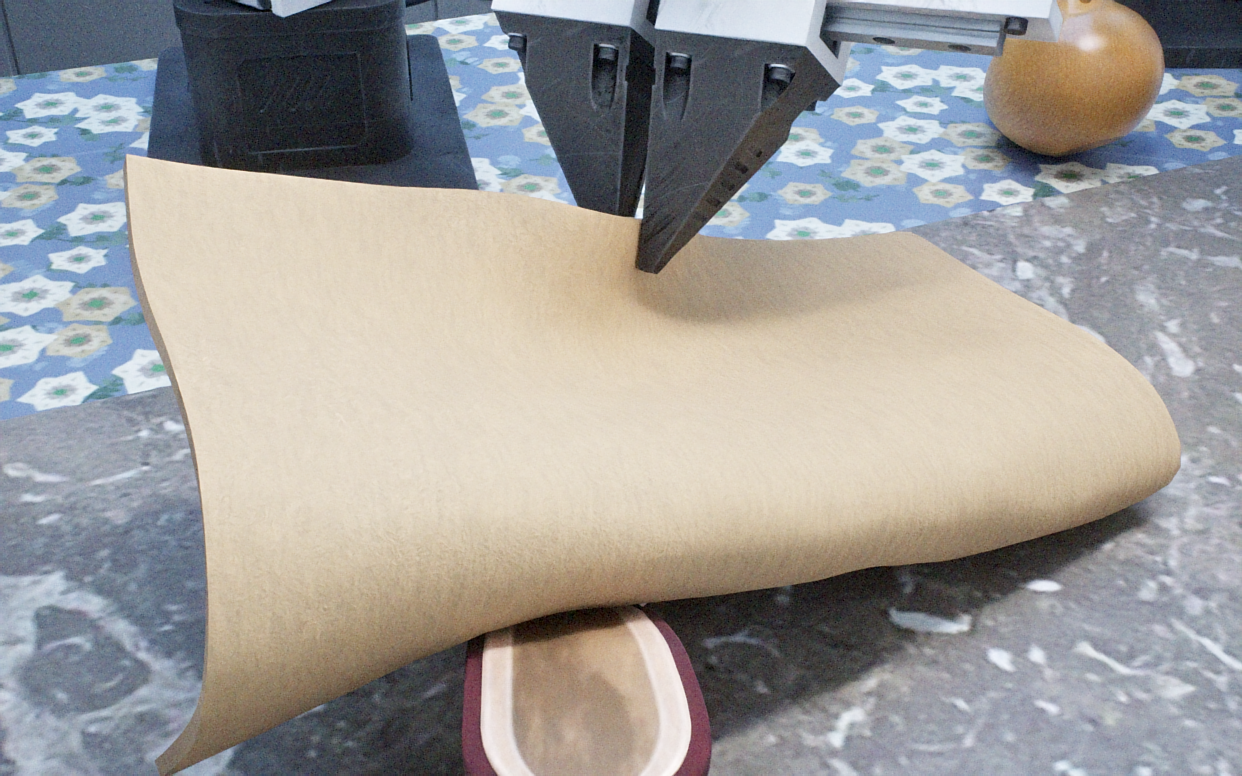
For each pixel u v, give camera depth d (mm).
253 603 315
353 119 650
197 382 338
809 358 460
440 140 682
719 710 404
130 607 440
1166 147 695
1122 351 550
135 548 461
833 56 444
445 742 396
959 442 419
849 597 441
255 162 651
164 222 395
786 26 422
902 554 403
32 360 553
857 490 387
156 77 739
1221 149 692
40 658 423
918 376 450
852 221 640
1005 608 438
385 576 326
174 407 523
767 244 514
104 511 476
